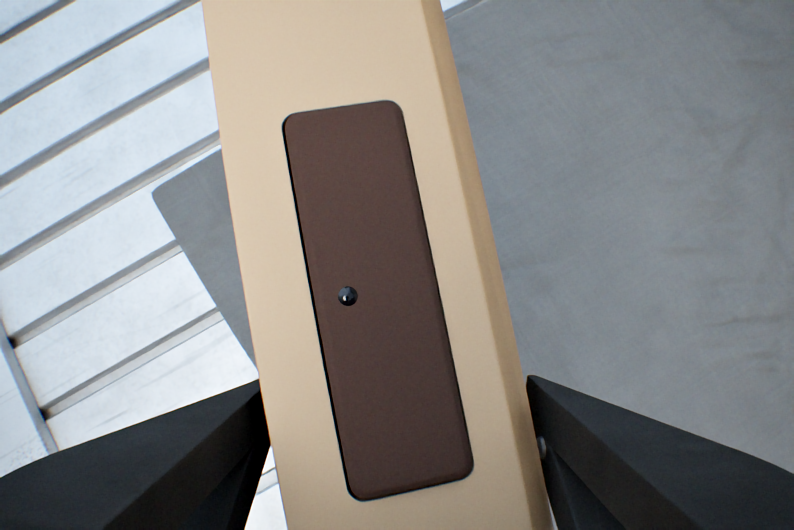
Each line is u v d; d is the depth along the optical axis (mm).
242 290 472
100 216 483
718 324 468
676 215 482
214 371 463
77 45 507
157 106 498
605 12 510
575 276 474
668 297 471
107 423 457
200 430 105
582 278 474
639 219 481
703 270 475
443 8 511
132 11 512
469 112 495
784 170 488
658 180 486
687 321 468
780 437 454
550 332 467
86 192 486
